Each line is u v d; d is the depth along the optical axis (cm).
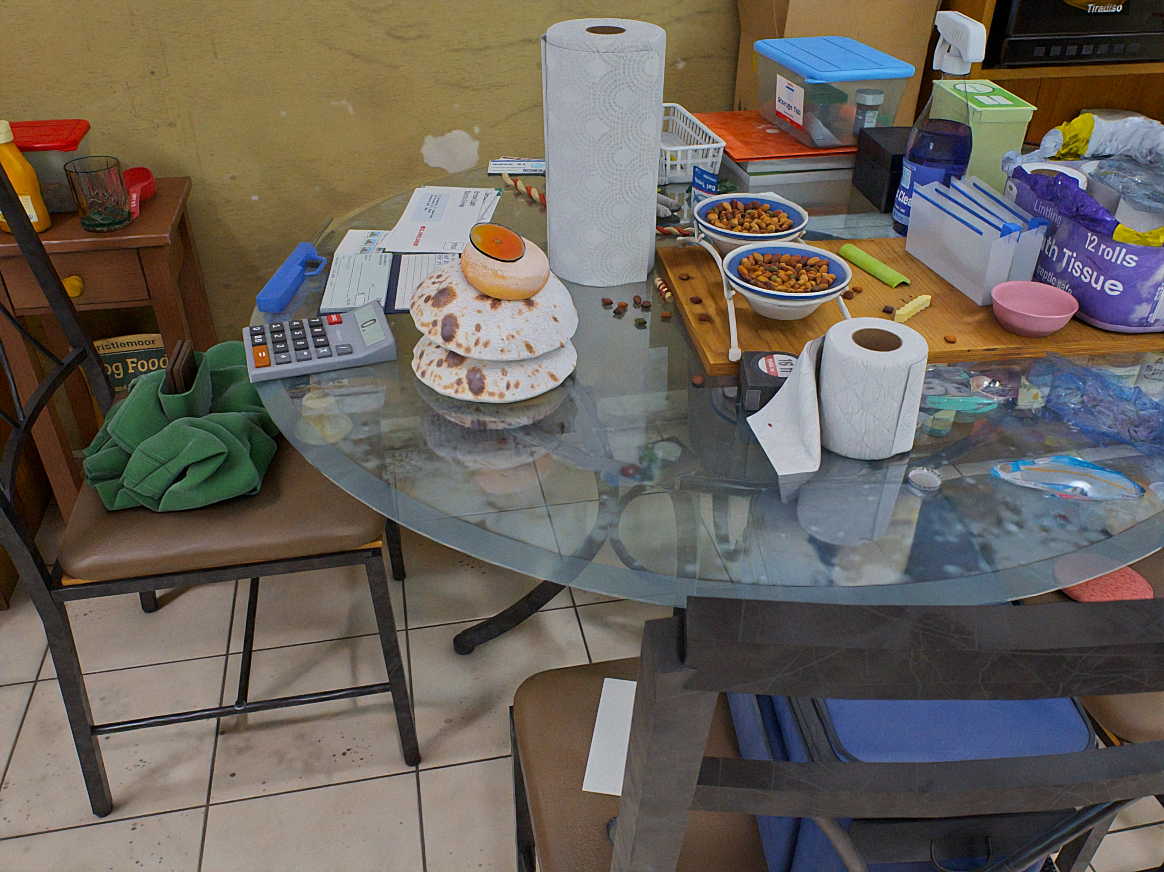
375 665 166.9
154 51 166.4
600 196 112.0
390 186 187.6
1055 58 163.5
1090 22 161.3
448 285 94.4
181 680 163.6
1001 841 70.4
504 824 141.8
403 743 146.6
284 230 188.1
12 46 161.7
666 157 159.0
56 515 199.6
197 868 135.6
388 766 149.9
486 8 173.6
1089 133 119.5
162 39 165.7
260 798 144.9
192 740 153.4
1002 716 69.6
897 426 86.6
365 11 169.8
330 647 170.2
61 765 149.3
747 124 158.6
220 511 124.9
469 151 187.0
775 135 153.8
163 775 148.0
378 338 102.3
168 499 122.1
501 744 153.5
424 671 165.9
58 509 201.1
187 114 173.0
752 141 151.1
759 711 82.6
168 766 149.4
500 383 94.2
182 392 127.4
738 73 184.1
